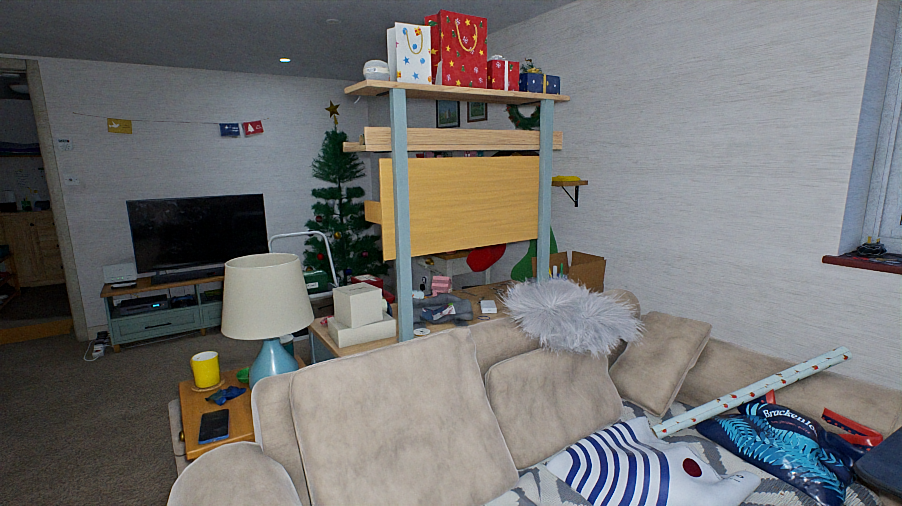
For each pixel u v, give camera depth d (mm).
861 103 1390
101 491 1903
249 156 3970
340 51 3173
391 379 1129
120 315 3318
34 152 5109
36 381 2887
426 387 1172
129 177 3537
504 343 1469
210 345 3406
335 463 1016
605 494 1172
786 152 1568
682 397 1712
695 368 1639
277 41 2878
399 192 1360
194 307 3511
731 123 1704
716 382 1574
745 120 1663
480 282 3206
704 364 1621
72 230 3402
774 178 1608
